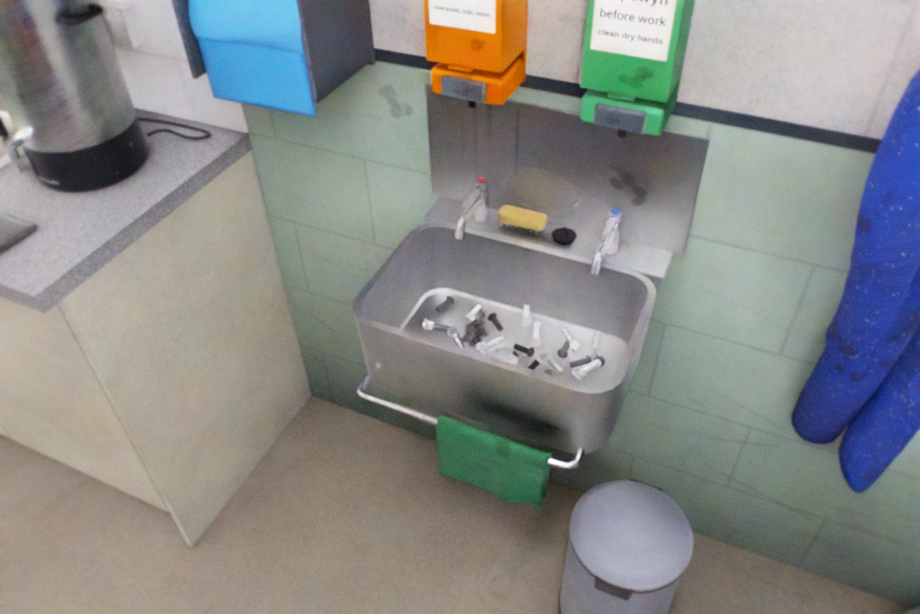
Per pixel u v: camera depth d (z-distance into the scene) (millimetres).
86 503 1955
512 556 1826
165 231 1465
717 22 1067
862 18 983
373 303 1305
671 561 1409
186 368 1641
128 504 1952
